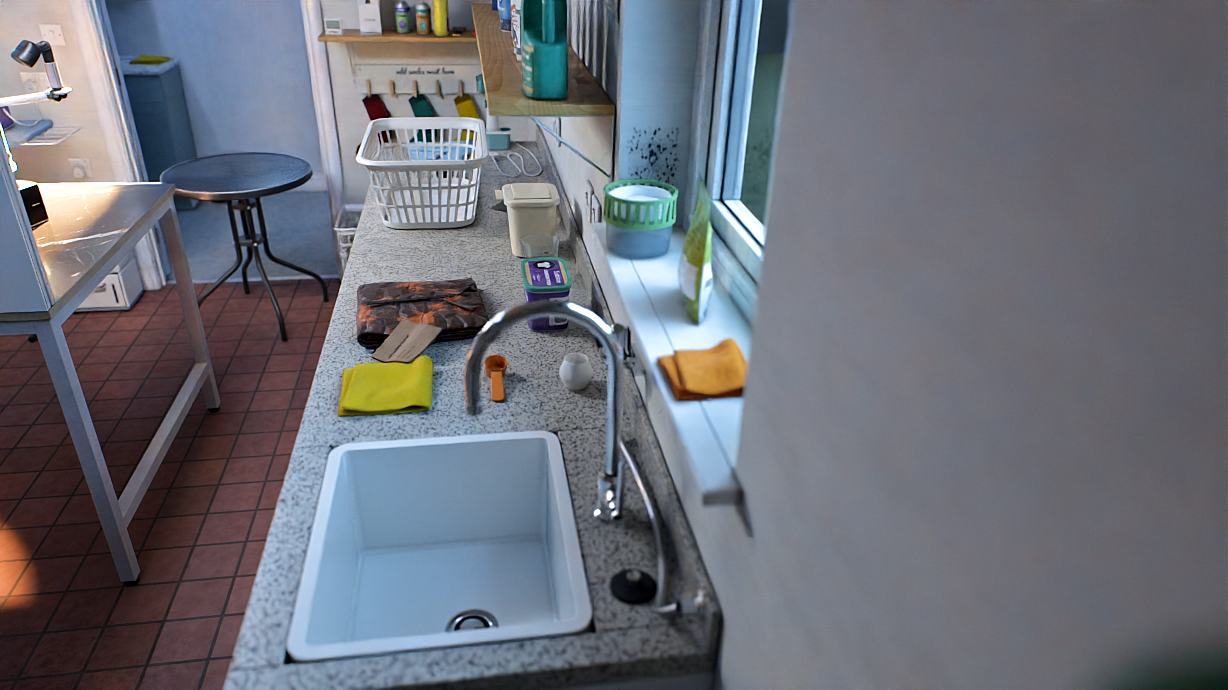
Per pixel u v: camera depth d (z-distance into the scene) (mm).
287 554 1240
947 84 514
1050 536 441
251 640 1096
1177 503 359
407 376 1675
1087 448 411
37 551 2494
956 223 512
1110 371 393
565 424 1567
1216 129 331
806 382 760
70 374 2056
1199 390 345
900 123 572
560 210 2609
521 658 1083
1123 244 382
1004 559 482
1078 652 425
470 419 1573
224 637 2229
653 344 1266
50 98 2516
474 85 3901
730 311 1376
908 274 572
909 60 556
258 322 3850
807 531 776
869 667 663
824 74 688
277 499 2738
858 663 682
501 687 1070
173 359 3527
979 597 508
